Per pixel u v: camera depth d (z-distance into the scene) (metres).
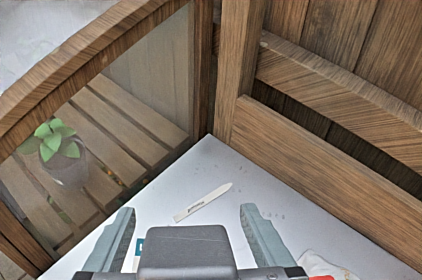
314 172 0.504
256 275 0.128
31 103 0.328
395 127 0.430
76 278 0.136
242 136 0.577
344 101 0.469
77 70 0.367
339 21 0.448
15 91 0.323
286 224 0.517
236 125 0.570
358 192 0.462
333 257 0.479
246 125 0.552
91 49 0.357
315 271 0.414
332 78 0.466
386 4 0.386
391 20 0.394
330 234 0.506
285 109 0.629
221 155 0.606
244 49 0.462
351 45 0.456
